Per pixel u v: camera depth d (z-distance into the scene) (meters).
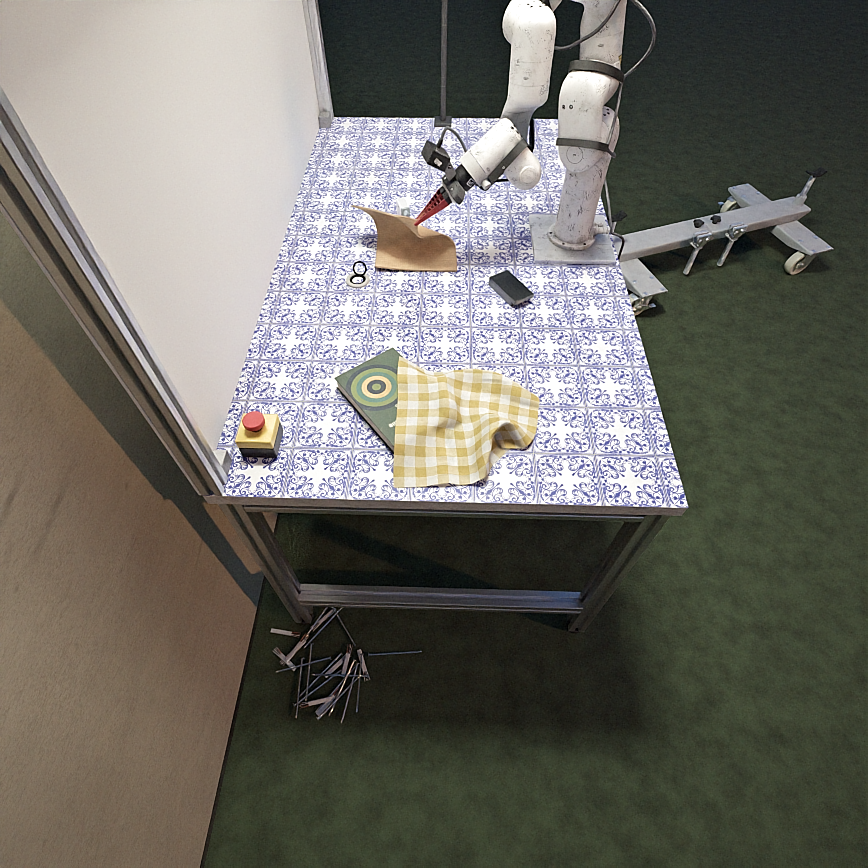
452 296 1.330
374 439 1.077
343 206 1.568
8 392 0.708
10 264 0.706
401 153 1.746
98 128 0.685
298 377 1.176
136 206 0.772
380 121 1.878
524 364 1.194
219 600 1.404
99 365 0.893
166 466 1.118
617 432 1.083
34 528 0.758
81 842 0.875
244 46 1.164
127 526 0.984
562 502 0.990
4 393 0.701
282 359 1.208
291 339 1.245
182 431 0.842
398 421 1.060
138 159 0.775
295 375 1.179
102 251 0.698
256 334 1.256
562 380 1.165
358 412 1.114
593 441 1.070
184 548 1.205
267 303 1.320
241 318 1.181
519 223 1.511
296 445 1.069
